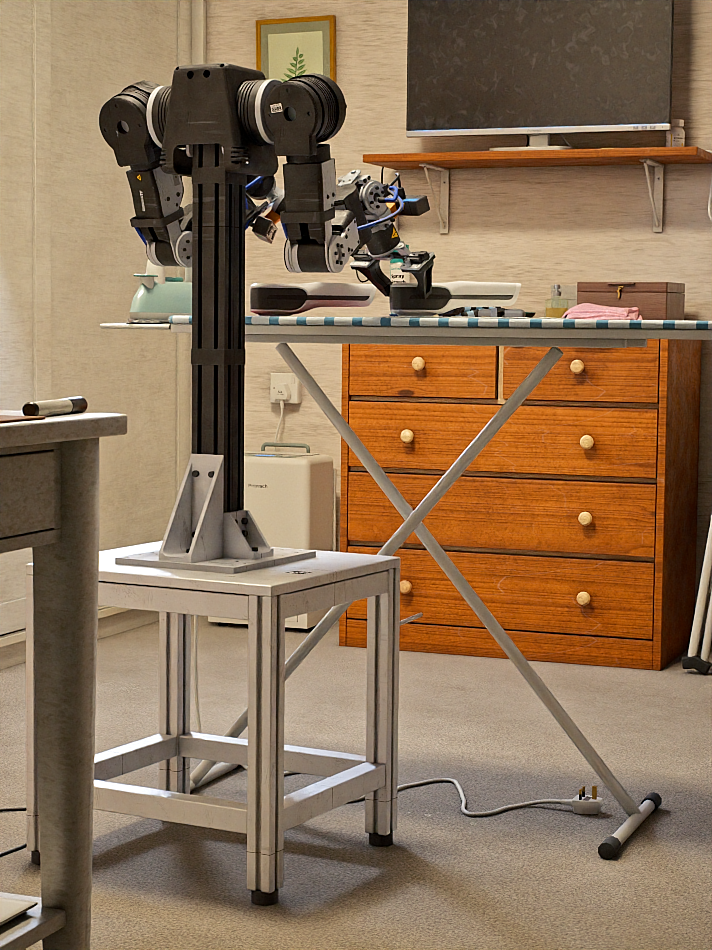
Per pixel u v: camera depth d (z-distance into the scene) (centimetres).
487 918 271.9
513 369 476.4
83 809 203.4
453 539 485.4
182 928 265.9
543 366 312.9
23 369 465.0
